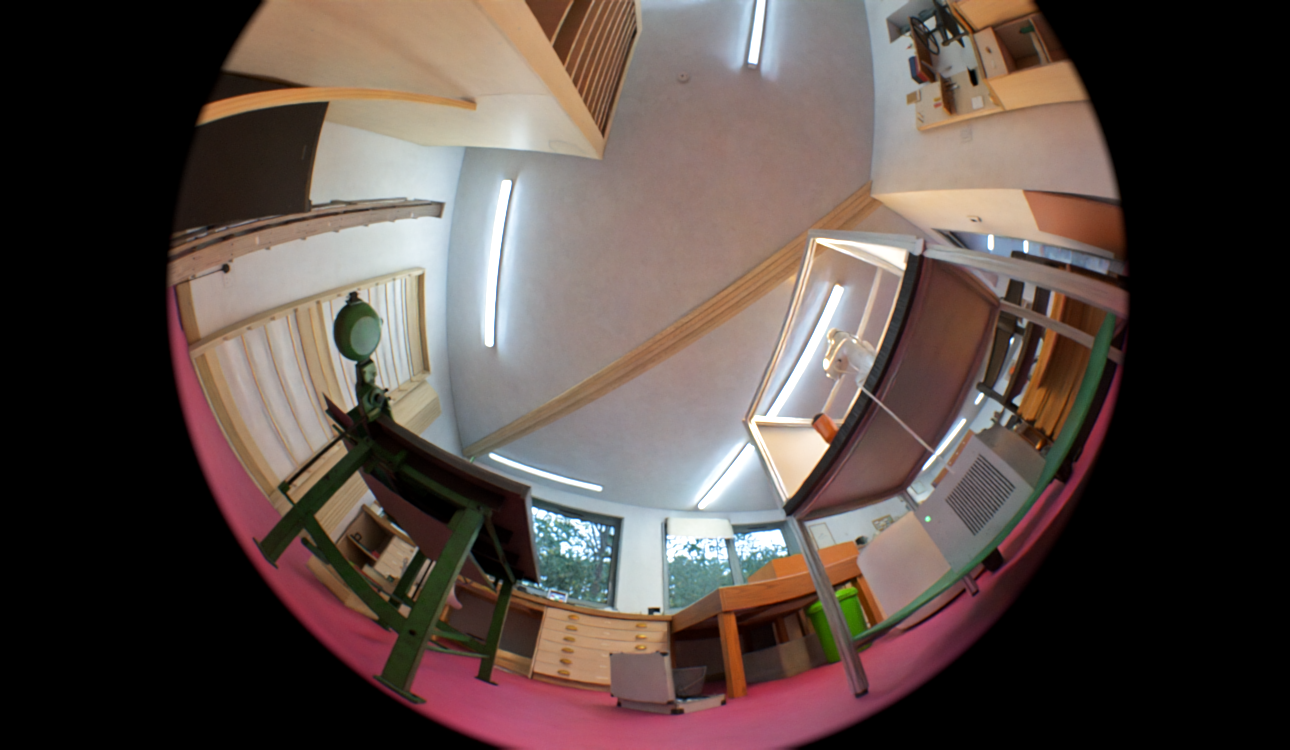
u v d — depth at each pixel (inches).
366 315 23.08
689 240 83.47
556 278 94.66
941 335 21.67
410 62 17.16
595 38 35.51
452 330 111.83
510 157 90.29
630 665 16.45
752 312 85.51
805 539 22.76
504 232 96.03
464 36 15.15
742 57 67.89
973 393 104.89
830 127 66.94
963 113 24.30
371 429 22.71
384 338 70.02
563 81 32.12
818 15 55.76
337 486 12.51
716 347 90.85
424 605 6.78
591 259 90.79
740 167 76.25
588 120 49.40
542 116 40.78
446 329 112.60
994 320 19.87
